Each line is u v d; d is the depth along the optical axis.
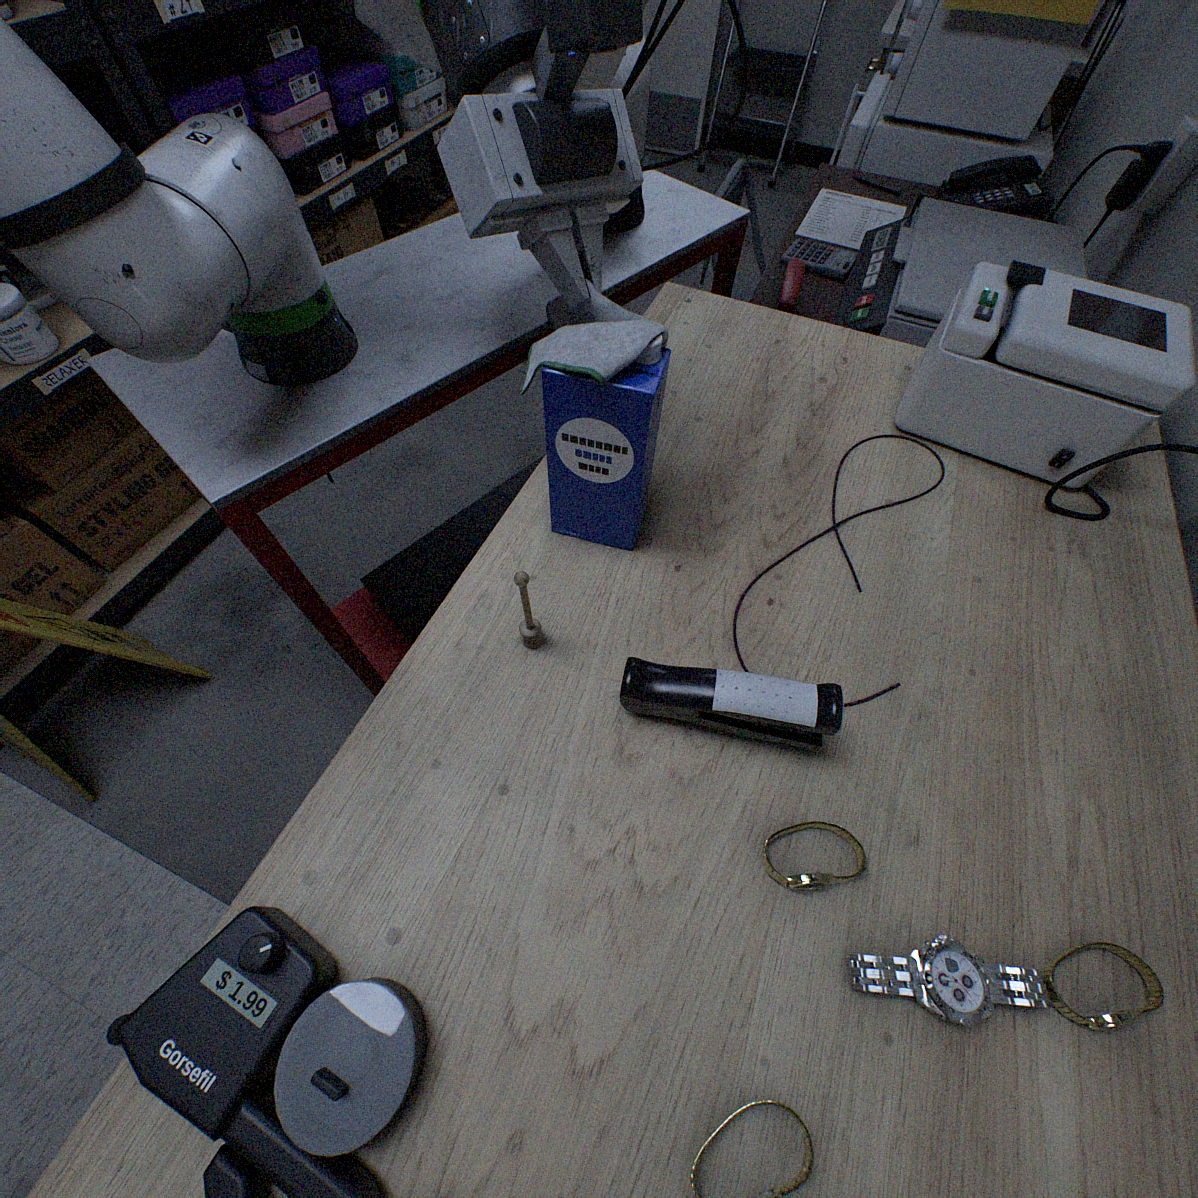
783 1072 0.347
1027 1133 0.335
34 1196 0.308
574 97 0.378
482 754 0.449
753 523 0.591
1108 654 0.517
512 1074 0.342
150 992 1.070
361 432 0.708
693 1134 0.330
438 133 1.898
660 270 0.953
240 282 0.556
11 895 1.151
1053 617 0.538
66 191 0.411
